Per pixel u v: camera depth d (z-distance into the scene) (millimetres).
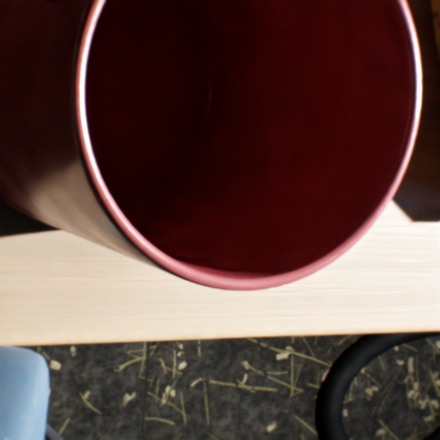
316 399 1467
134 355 1323
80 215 217
